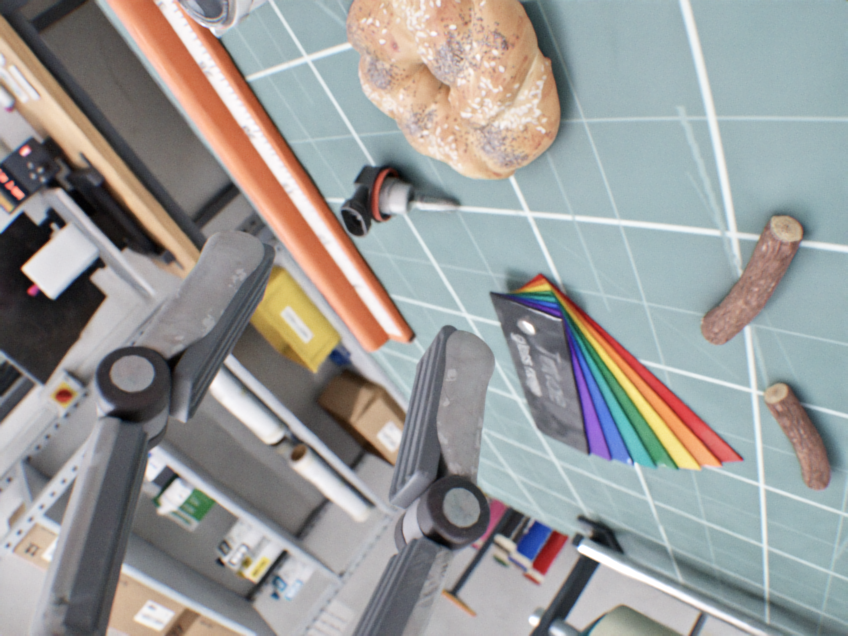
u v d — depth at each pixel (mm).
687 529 450
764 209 183
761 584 440
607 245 252
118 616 1752
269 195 399
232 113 360
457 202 302
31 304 1482
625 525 543
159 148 1924
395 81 214
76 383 1815
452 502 92
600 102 195
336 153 341
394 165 312
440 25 177
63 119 1219
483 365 115
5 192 1408
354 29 204
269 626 2356
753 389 260
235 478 2391
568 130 215
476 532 91
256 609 2469
